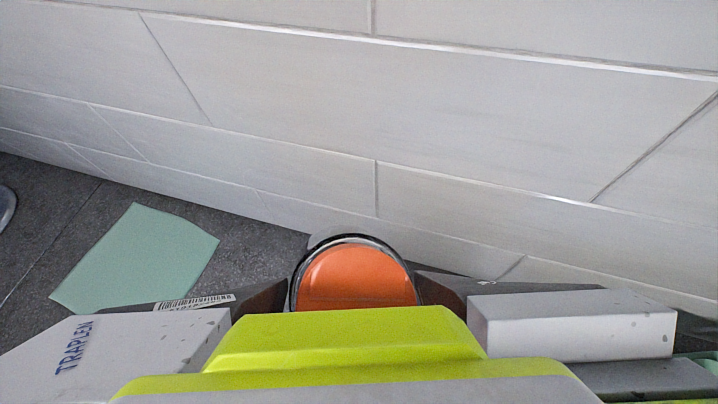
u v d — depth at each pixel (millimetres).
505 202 238
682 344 341
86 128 365
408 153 223
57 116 361
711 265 226
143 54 221
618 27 120
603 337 61
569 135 169
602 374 59
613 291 70
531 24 128
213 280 424
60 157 498
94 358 55
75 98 309
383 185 271
